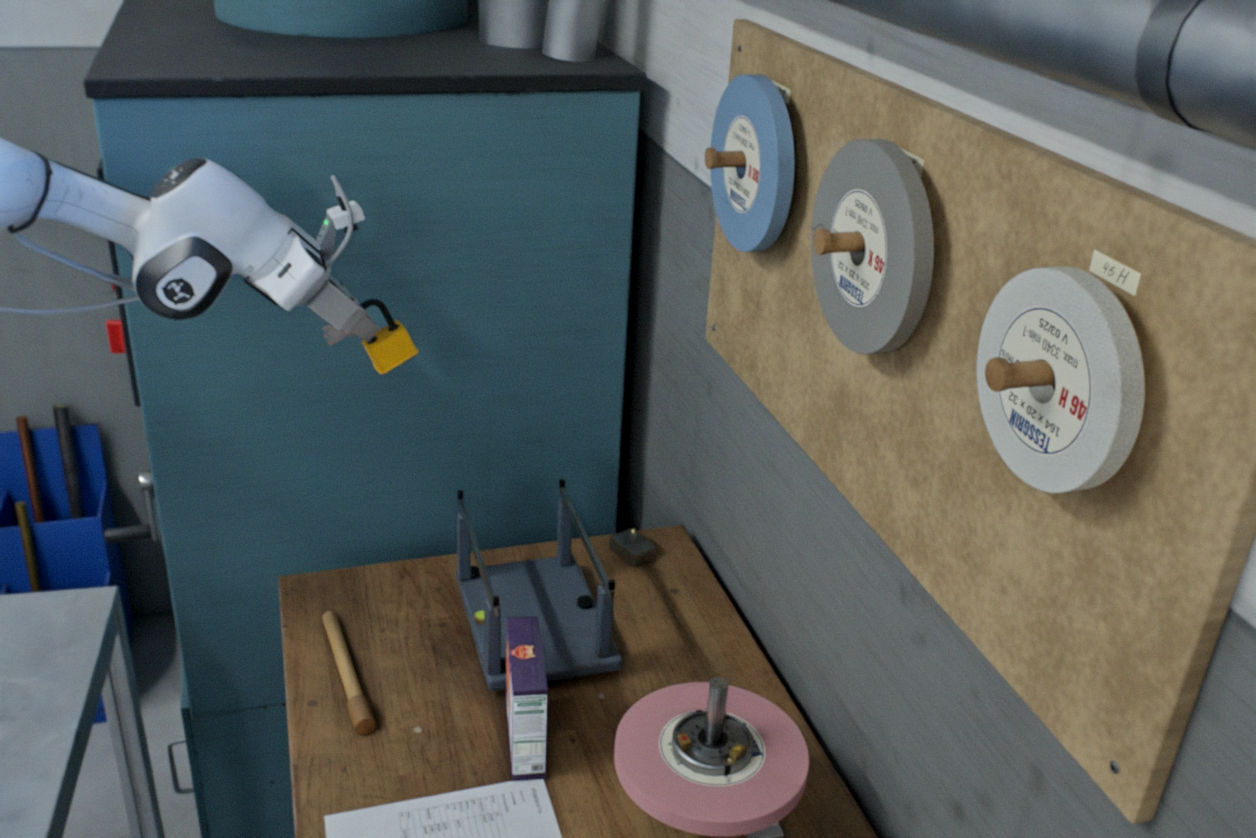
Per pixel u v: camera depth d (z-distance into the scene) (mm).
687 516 1810
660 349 1862
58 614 1593
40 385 2507
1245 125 559
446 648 1483
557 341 1825
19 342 2453
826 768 1327
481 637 1459
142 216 1364
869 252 1063
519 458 1903
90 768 2392
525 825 1230
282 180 1587
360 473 1829
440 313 1745
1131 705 838
